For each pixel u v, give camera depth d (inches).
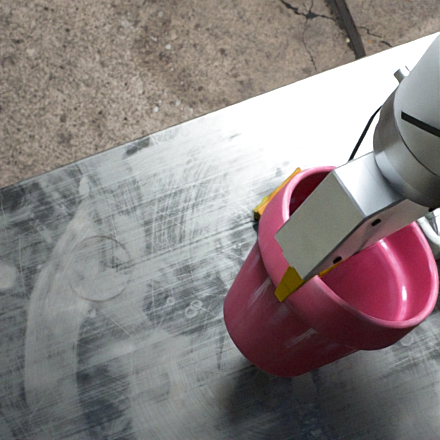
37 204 41.82
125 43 80.23
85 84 79.62
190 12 80.85
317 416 41.37
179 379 41.24
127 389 41.07
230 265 41.95
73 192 41.97
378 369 41.75
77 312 41.35
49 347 41.10
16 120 78.94
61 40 79.97
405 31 81.65
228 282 41.86
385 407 41.57
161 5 80.74
